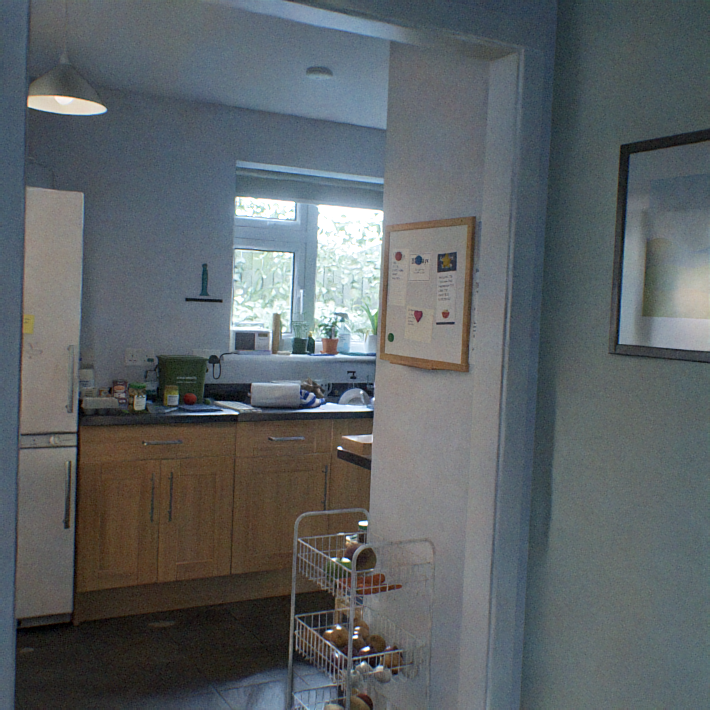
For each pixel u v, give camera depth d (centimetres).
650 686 179.9
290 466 426.1
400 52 287.8
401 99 286.8
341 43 340.9
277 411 422.2
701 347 169.0
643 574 181.9
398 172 287.8
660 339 177.8
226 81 409.2
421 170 275.8
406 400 281.7
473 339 249.9
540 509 209.9
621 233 186.2
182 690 325.6
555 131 207.1
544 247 209.9
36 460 365.4
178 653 358.9
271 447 420.7
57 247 363.8
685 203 172.7
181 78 407.2
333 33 328.5
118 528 388.9
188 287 458.3
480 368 213.1
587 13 198.4
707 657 167.8
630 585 184.9
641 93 184.1
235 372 473.6
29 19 152.9
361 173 501.8
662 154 177.9
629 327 185.1
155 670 341.8
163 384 434.4
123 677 334.4
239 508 415.0
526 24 201.4
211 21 320.4
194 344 461.8
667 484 176.7
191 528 404.9
